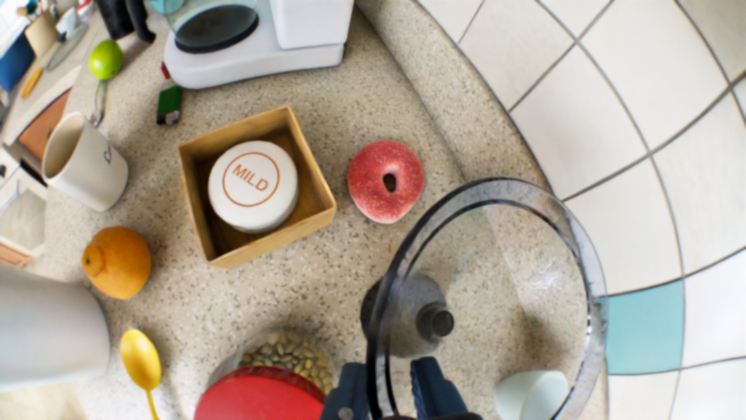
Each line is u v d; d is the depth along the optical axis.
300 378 0.108
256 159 0.225
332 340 0.216
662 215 0.105
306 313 0.221
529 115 0.211
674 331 0.078
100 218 0.195
